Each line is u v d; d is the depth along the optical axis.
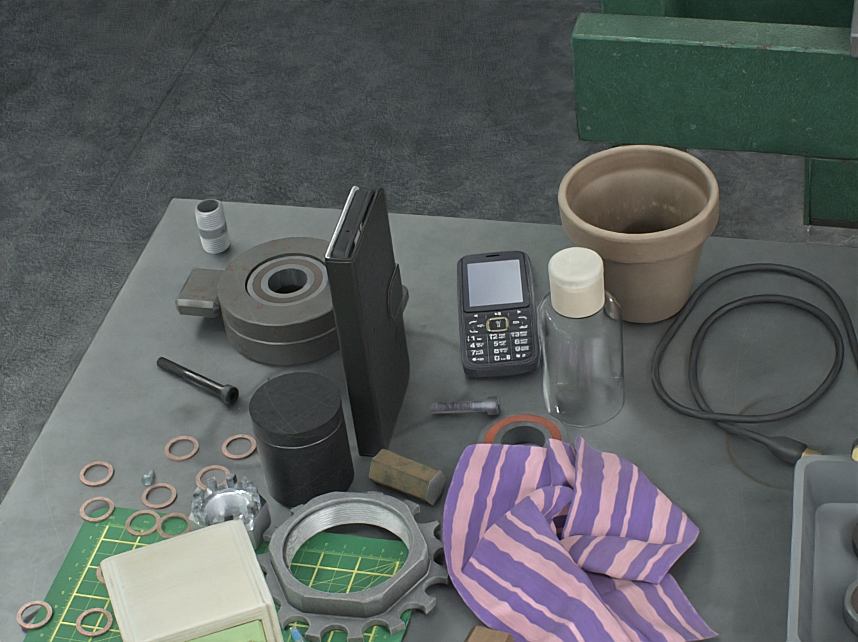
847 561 1.219
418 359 1.419
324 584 1.254
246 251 1.474
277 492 1.314
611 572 1.220
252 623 0.976
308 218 1.565
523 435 1.336
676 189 1.423
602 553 1.225
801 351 1.381
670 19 1.776
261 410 1.290
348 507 1.281
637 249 1.346
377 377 1.310
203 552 1.001
